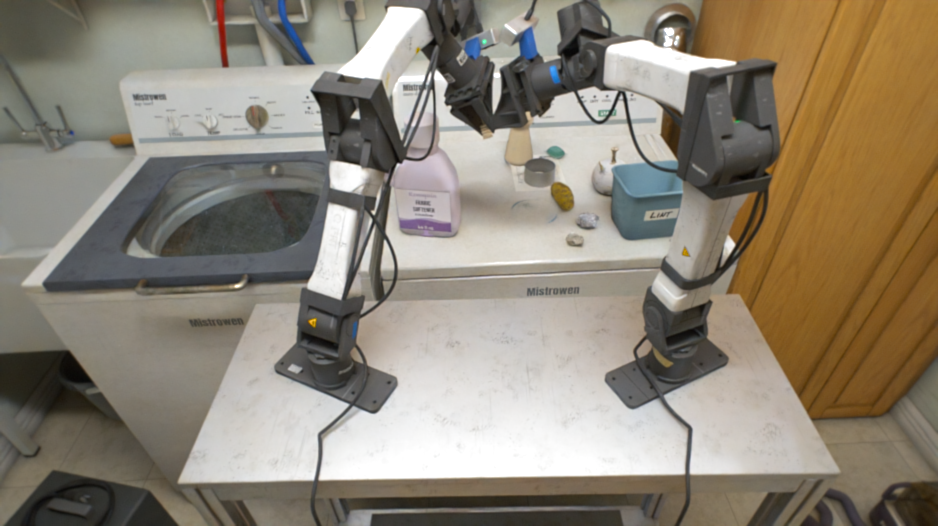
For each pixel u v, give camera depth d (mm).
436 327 946
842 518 1611
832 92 1098
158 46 1553
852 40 1033
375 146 734
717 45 1460
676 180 1166
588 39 805
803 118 1132
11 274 1290
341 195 758
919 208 1296
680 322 771
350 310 783
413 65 1475
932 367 1721
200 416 1376
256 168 1443
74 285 1077
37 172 1642
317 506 1673
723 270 732
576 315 961
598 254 1109
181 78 1436
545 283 1133
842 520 1607
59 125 1692
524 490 757
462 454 757
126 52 1560
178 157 1454
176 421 1384
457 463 747
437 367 878
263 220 1667
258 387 855
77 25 1510
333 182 764
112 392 1299
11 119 1596
